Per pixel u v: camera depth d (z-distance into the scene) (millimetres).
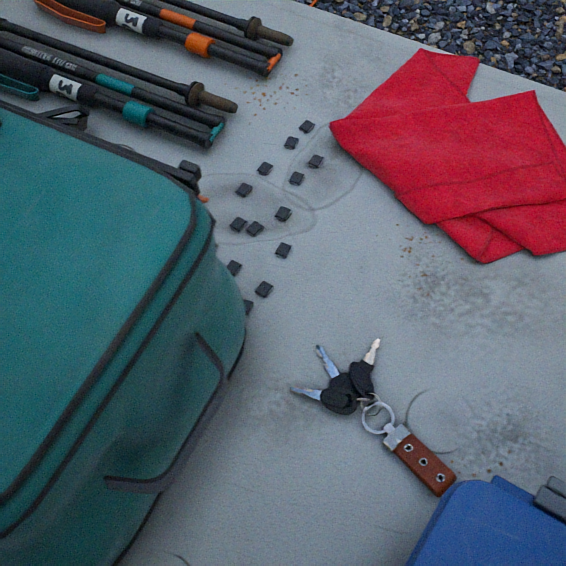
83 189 592
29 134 628
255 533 644
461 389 707
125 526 602
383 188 847
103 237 568
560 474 654
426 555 509
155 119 900
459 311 753
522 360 719
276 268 796
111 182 593
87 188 592
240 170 875
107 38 1021
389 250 800
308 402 709
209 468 679
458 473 662
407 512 645
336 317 759
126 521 600
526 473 657
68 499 533
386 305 763
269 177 866
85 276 549
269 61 948
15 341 516
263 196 851
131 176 596
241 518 652
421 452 665
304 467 674
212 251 604
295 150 887
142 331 538
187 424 642
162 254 553
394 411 699
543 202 811
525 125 879
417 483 659
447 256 791
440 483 646
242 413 707
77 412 501
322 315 761
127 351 528
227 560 632
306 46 986
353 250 803
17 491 471
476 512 522
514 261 782
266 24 1015
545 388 701
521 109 891
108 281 540
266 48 957
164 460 622
